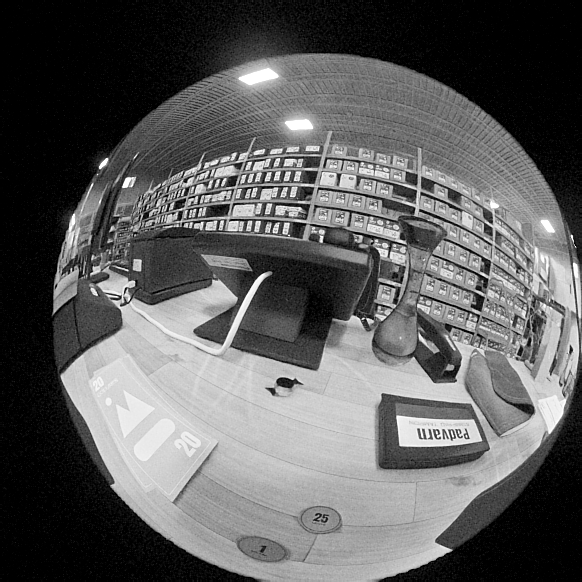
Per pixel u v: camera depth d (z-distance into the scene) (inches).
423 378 9.19
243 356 8.43
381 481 3.76
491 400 6.61
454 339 83.65
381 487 3.55
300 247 7.86
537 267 111.91
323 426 5.68
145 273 9.91
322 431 5.47
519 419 4.73
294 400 6.60
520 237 56.70
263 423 5.31
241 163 86.77
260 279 8.16
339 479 3.84
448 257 74.25
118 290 11.64
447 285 78.88
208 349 7.81
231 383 6.62
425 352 11.65
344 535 2.02
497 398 6.96
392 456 4.03
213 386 6.18
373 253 55.22
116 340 5.85
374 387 8.06
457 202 68.51
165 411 4.10
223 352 7.44
